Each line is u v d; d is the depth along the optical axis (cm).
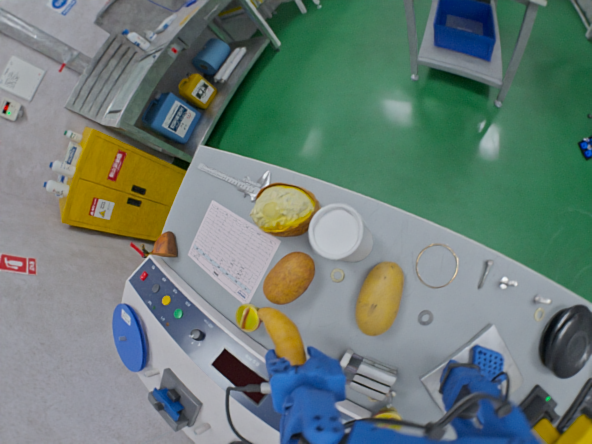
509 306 24.0
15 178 74.8
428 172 100.4
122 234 131.6
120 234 130.2
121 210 125.5
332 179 121.3
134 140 150.7
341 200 39.1
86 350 43.7
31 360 25.5
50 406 20.2
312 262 35.8
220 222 49.6
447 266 30.0
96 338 50.9
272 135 144.0
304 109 137.6
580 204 56.4
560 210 63.7
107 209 116.2
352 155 118.9
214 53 144.6
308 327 37.5
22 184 81.1
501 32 81.4
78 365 37.0
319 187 41.3
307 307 38.2
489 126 87.4
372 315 28.5
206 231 51.0
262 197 36.3
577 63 48.1
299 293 34.9
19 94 55.6
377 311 28.3
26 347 27.0
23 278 44.1
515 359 21.1
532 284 22.6
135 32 102.2
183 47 100.6
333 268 37.7
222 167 52.6
